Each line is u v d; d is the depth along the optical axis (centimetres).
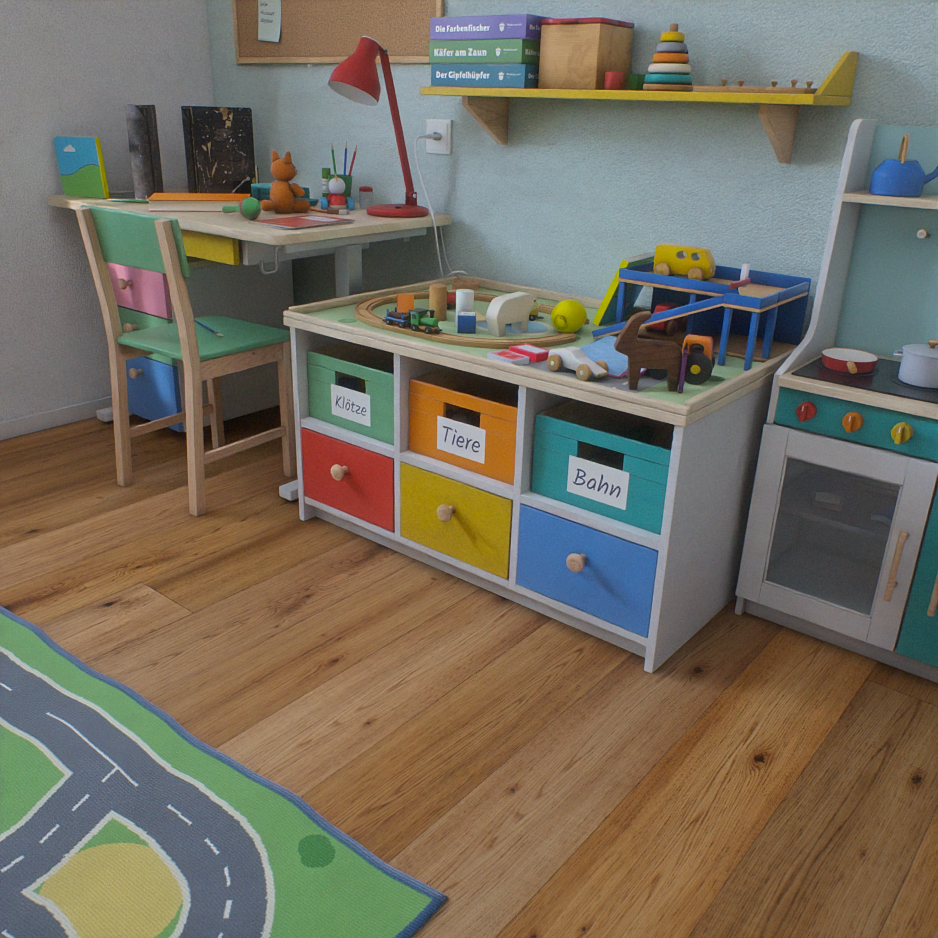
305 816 132.3
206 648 172.7
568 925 116.8
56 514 225.2
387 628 181.0
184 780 138.7
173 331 235.9
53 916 115.3
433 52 211.9
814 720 157.5
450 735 151.1
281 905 117.9
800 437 168.3
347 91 228.5
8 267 260.4
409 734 151.0
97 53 263.9
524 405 170.5
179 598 189.5
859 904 121.2
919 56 167.2
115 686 160.2
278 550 210.7
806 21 177.6
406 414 194.7
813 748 150.6
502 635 179.8
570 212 223.8
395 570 203.4
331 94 263.3
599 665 171.2
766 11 181.7
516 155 229.0
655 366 158.4
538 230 231.3
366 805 135.6
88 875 121.5
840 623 173.9
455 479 188.0
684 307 178.4
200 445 221.3
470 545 190.5
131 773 139.9
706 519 169.7
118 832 128.6
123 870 122.4
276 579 198.1
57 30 253.6
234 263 219.2
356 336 192.3
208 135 270.6
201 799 135.0
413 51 238.7
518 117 225.4
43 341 274.3
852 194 167.6
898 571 163.8
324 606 188.2
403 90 246.0
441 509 187.9
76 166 258.0
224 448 229.0
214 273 259.7
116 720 151.5
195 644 173.9
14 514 224.5
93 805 133.4
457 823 132.7
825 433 166.8
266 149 287.8
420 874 123.8
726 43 188.5
